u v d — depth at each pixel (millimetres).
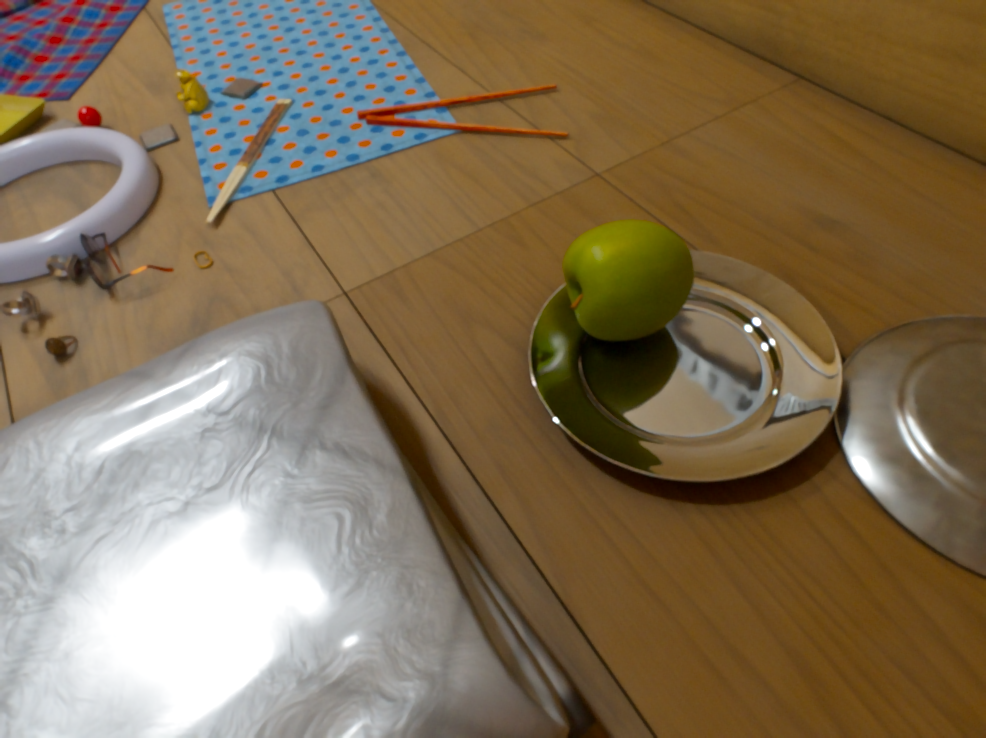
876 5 657
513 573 431
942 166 643
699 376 514
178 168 768
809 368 495
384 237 656
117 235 693
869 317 536
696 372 516
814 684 375
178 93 825
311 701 307
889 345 507
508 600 383
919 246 580
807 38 736
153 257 670
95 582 358
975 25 593
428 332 571
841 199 628
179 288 637
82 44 995
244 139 790
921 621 391
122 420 412
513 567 433
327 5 1005
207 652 333
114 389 431
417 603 335
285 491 387
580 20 904
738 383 507
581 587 421
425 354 556
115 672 328
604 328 496
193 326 602
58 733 310
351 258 641
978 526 411
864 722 362
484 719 291
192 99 827
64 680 326
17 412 557
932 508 423
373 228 667
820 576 412
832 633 391
